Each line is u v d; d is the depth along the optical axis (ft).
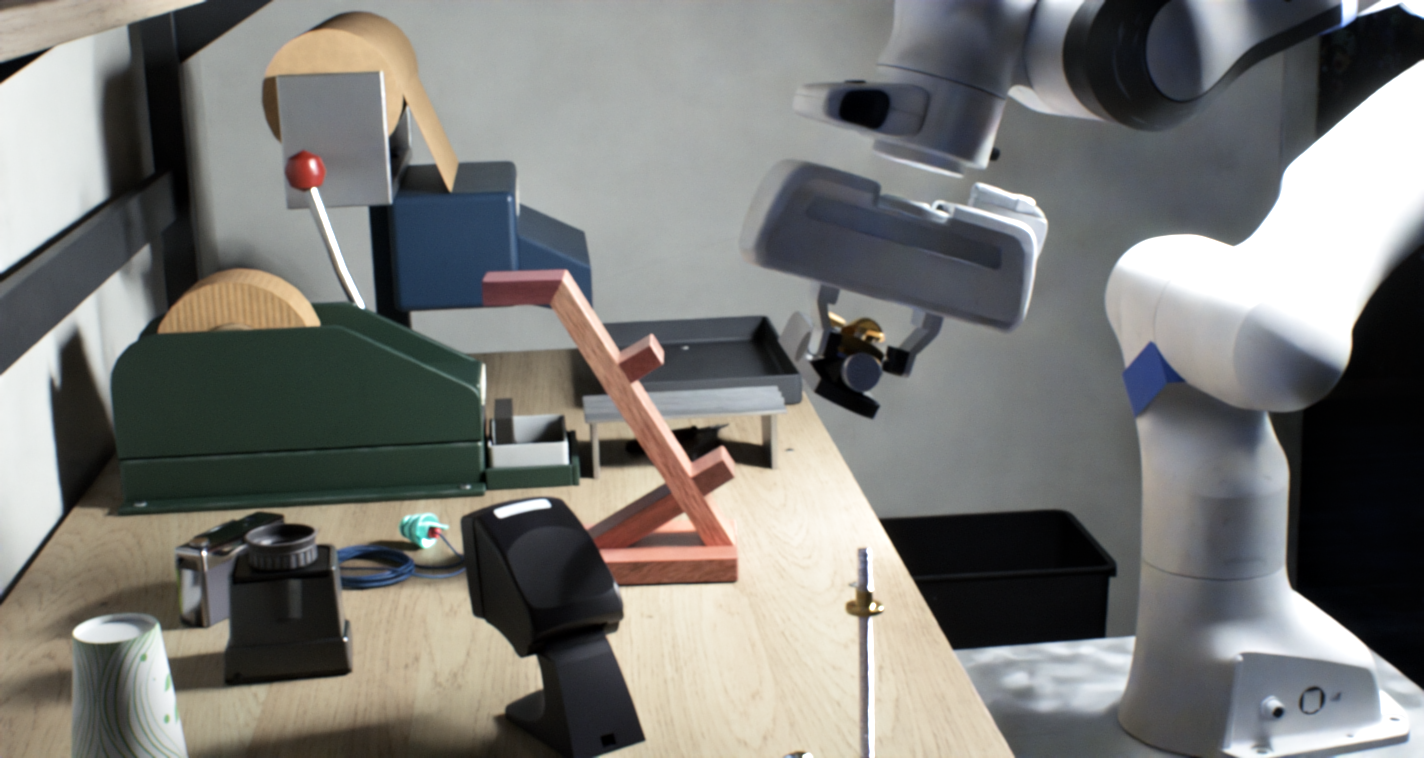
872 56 9.532
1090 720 5.266
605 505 6.076
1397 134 4.838
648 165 9.575
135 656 4.091
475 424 6.227
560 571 4.367
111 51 7.356
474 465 6.258
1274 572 5.005
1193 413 5.048
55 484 6.201
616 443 6.767
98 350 6.884
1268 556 4.973
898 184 9.688
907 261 4.224
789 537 5.713
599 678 4.342
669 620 5.088
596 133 9.520
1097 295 9.895
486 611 4.443
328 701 4.645
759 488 6.195
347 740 4.424
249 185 9.457
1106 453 10.095
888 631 4.961
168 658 4.951
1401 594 13.382
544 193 9.570
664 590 5.310
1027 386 9.980
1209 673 4.987
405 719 4.526
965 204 9.736
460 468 6.257
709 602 5.208
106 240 6.476
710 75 9.495
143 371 6.110
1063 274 9.857
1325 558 14.132
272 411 6.169
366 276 9.601
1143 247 5.193
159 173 7.579
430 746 4.376
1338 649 5.059
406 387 6.183
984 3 4.079
